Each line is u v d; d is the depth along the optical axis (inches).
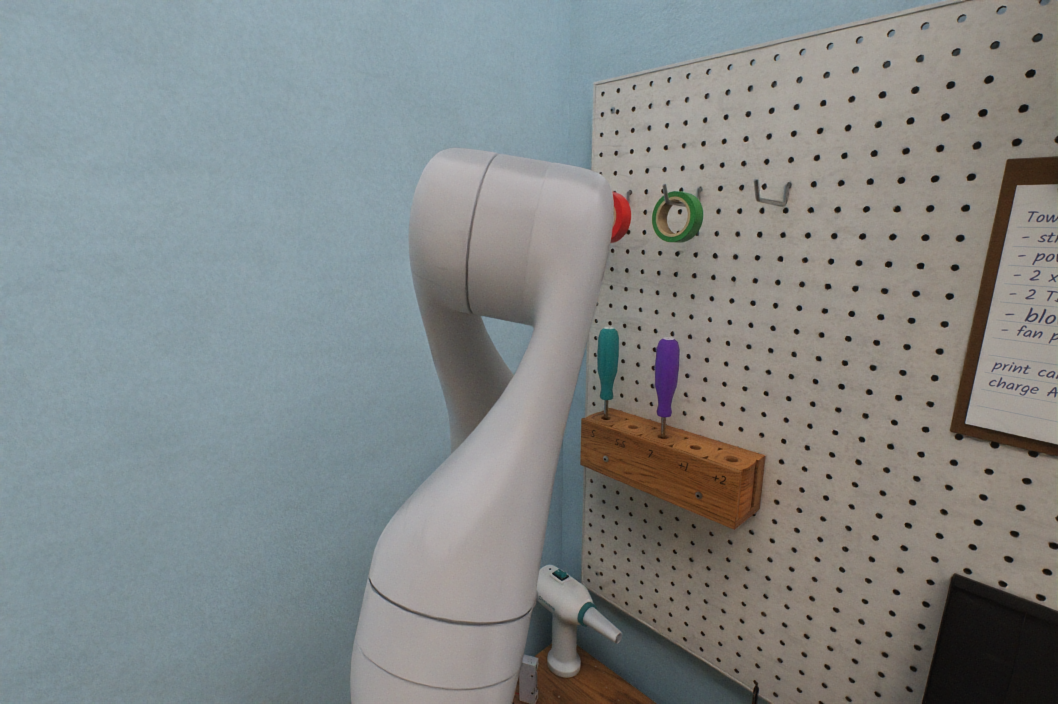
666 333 27.87
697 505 25.11
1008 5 16.97
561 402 10.98
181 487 20.62
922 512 20.83
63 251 17.16
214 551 21.84
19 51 15.77
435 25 24.72
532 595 11.22
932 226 19.22
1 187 15.97
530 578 10.99
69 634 18.94
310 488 24.25
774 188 22.90
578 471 35.51
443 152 11.39
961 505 19.90
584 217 10.62
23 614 17.97
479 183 10.76
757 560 26.19
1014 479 18.68
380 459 26.52
